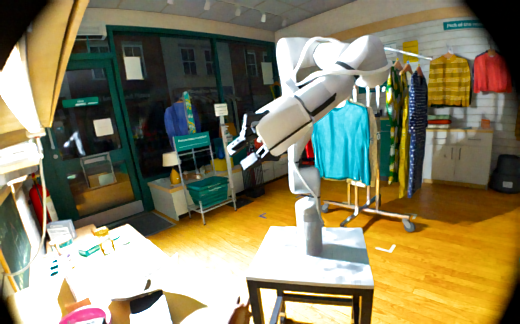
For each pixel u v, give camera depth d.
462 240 1.796
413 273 1.551
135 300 0.460
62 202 2.672
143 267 0.639
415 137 1.678
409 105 1.597
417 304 1.295
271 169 4.021
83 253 1.304
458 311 1.175
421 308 1.261
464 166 2.744
